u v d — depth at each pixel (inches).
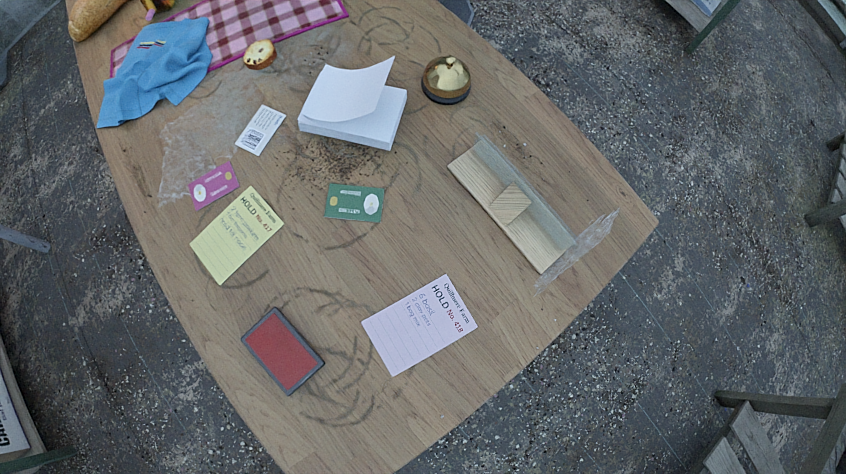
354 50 25.92
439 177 23.26
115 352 52.08
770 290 56.43
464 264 21.83
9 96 67.89
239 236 21.99
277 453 18.60
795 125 68.92
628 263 57.93
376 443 18.97
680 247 58.80
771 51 76.69
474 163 23.22
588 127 64.84
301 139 23.86
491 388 19.90
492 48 26.21
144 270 56.25
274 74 25.32
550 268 21.82
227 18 26.83
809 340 52.87
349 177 23.18
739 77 71.69
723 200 61.72
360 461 18.65
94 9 25.31
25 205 59.00
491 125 24.35
